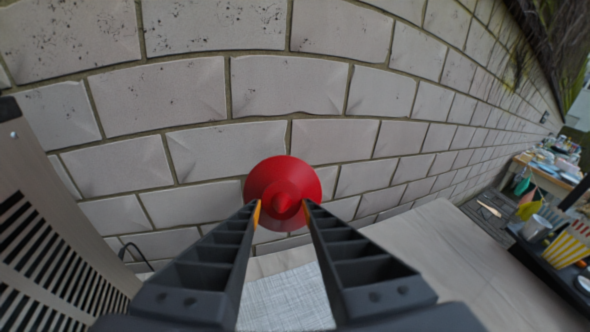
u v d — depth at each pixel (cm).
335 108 38.6
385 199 65.8
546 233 32.1
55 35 14.1
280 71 30.9
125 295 20.9
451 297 31.1
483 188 135.3
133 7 17.0
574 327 18.4
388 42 32.9
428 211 57.0
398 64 36.7
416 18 30.7
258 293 34.1
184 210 40.0
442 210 57.5
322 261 8.5
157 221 39.0
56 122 19.9
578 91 243.7
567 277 22.9
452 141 63.3
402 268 6.7
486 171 110.8
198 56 25.1
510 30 40.2
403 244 45.5
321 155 44.5
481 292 30.6
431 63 39.1
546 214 32.4
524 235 34.9
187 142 32.3
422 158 60.7
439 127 54.9
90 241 16.9
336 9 26.5
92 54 17.9
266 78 30.8
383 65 36.2
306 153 42.7
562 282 22.7
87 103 21.1
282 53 29.3
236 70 28.4
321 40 29.5
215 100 30.1
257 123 35.2
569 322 19.5
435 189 80.6
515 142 114.0
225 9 22.0
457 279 34.7
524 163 115.4
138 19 18.4
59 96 18.3
